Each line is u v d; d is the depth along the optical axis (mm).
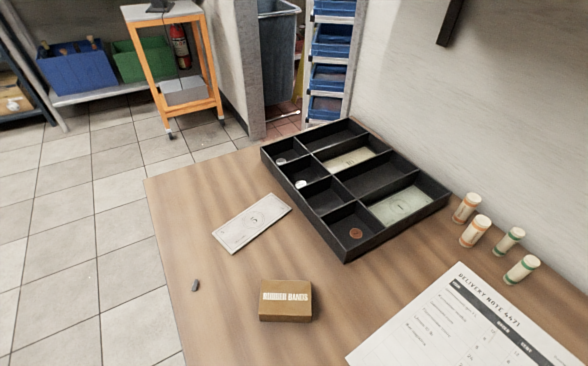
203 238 540
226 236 537
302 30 2759
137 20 1499
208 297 459
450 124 599
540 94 444
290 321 428
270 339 415
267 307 419
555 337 422
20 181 1704
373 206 593
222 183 649
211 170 681
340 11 1286
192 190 632
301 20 2984
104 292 1220
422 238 546
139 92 2538
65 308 1170
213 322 431
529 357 401
